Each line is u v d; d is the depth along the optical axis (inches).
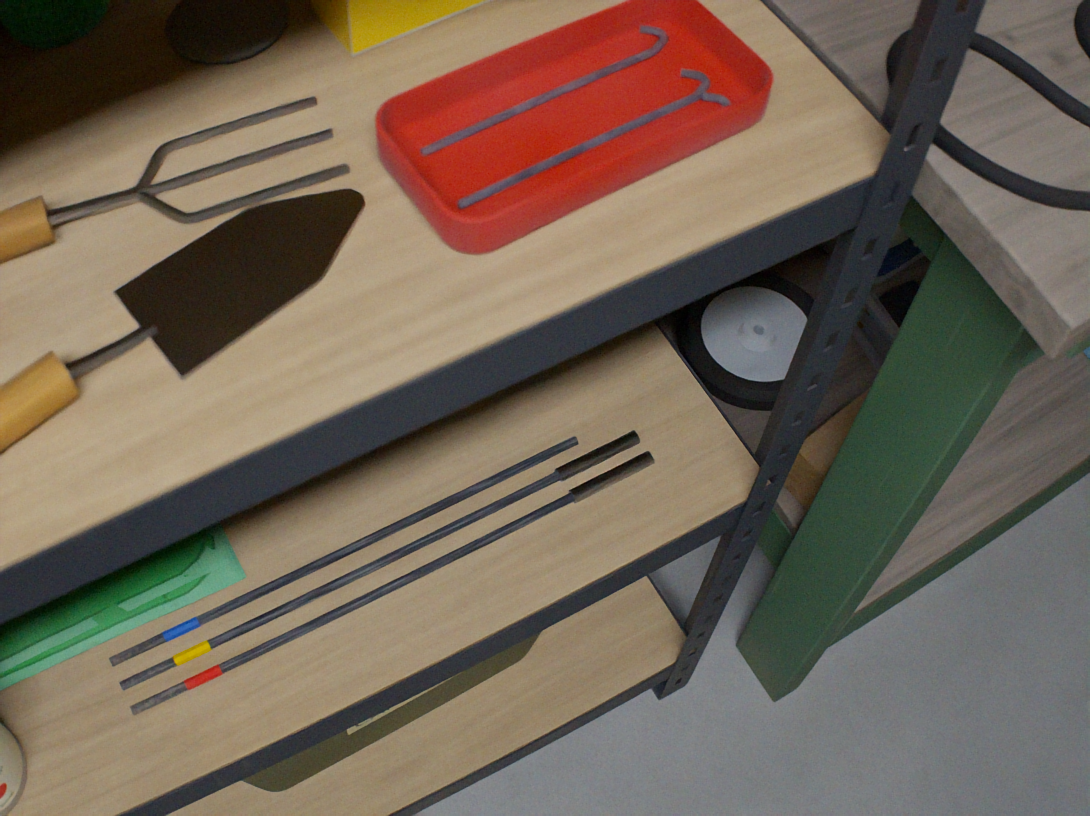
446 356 22.93
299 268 23.66
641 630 53.57
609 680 52.29
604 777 54.65
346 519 38.40
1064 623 59.36
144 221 24.34
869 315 54.40
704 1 28.66
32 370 21.16
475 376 23.70
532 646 52.96
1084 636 58.98
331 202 24.55
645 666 52.69
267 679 35.50
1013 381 55.24
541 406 40.89
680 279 24.97
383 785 49.35
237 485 22.21
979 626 59.19
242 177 25.03
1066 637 58.94
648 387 41.47
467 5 27.91
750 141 26.22
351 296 23.55
